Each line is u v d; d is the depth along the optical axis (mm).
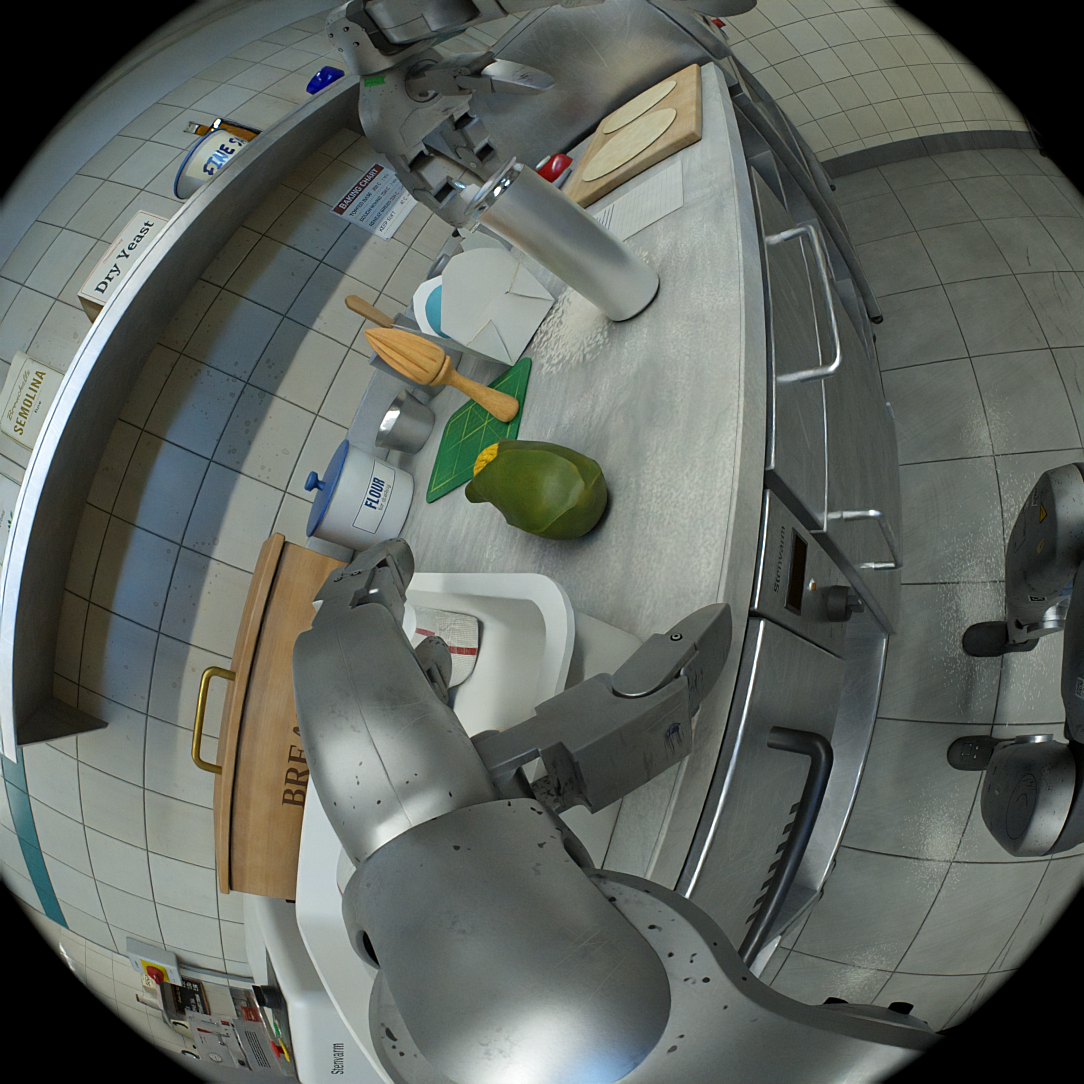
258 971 352
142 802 456
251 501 657
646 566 248
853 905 561
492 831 63
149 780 478
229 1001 909
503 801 71
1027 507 229
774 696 265
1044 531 194
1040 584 211
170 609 556
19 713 234
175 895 435
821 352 403
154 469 543
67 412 281
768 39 651
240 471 644
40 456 257
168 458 560
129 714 479
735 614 212
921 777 599
